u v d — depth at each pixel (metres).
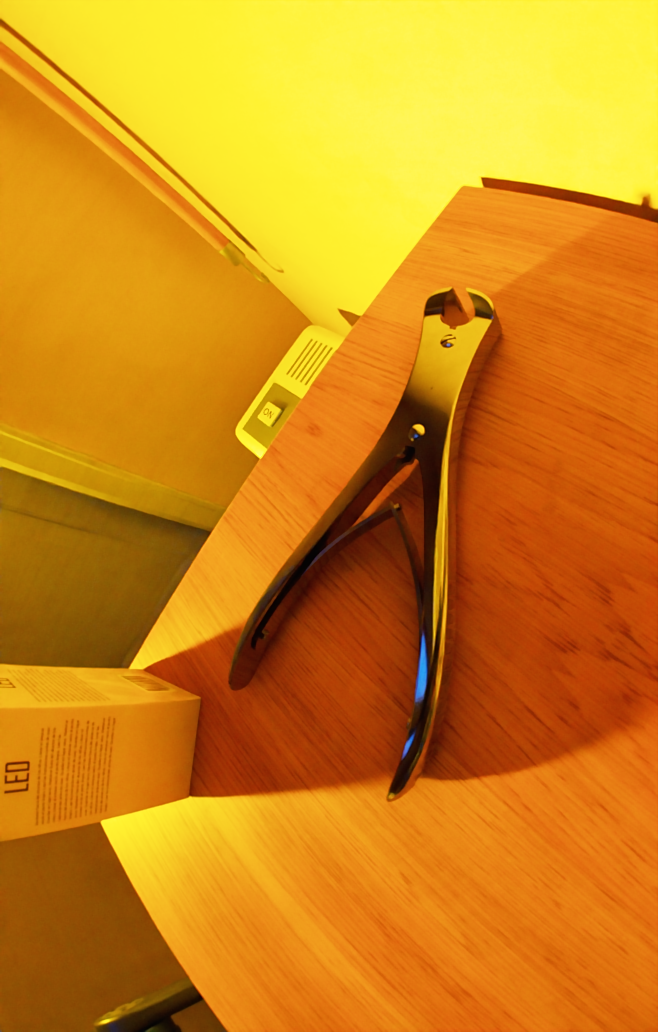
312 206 0.395
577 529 0.149
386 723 0.165
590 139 0.152
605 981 0.088
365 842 0.152
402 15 0.139
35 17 0.227
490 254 0.203
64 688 0.172
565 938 0.102
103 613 1.005
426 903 0.131
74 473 0.688
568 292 0.175
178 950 0.176
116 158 0.426
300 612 0.201
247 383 0.859
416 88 0.184
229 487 0.975
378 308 0.231
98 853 0.963
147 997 0.366
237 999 0.149
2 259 0.451
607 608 0.136
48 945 0.629
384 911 0.137
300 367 0.642
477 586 0.163
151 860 0.204
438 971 0.117
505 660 0.150
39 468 0.637
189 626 0.237
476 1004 0.105
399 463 0.186
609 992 0.086
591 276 0.171
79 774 0.152
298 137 0.288
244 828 0.182
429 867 0.137
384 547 0.189
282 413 0.631
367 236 0.394
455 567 0.161
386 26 0.150
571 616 0.142
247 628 0.191
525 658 0.146
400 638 0.173
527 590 0.153
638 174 0.152
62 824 0.140
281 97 0.246
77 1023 0.493
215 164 0.408
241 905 0.168
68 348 0.586
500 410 0.178
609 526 0.143
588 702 0.130
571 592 0.144
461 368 0.172
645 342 0.151
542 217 0.192
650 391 0.146
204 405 0.818
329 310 0.723
